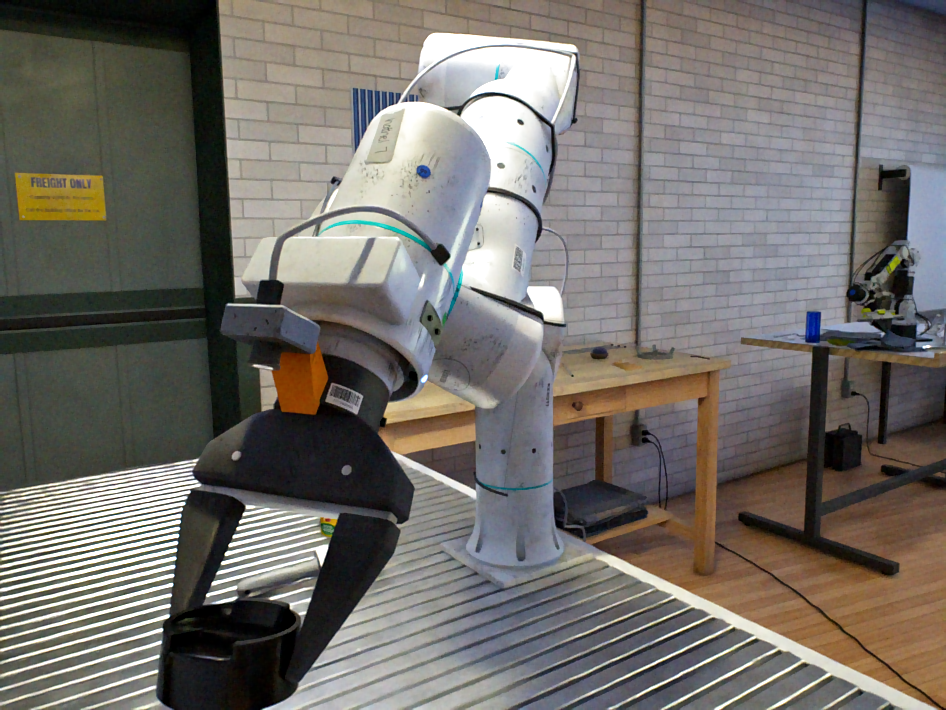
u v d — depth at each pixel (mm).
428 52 837
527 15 3146
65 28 2568
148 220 2782
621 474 3747
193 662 330
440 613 1017
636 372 2694
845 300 4723
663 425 3886
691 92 3748
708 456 2982
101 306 2719
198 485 1587
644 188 3633
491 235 634
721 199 3959
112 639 961
